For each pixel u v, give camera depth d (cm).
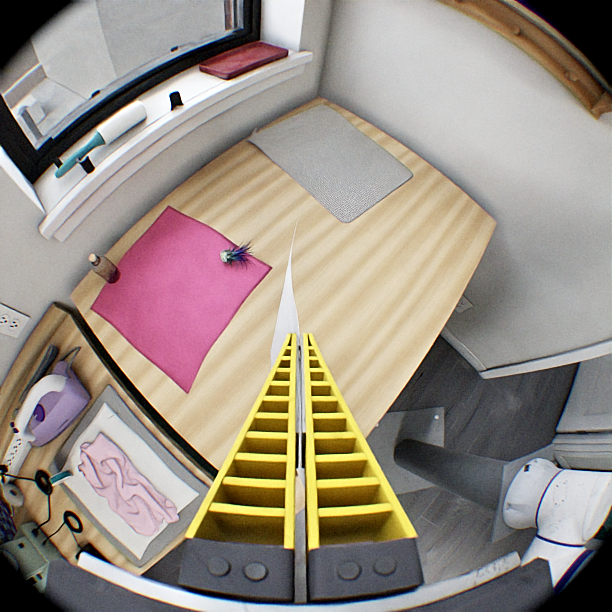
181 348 53.4
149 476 48.9
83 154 38.7
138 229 59.6
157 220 60.5
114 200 51.8
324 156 69.5
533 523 35.7
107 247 59.5
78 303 53.6
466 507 117.9
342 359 55.7
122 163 43.9
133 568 41.2
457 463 76.9
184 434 49.1
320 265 60.6
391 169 70.3
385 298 59.9
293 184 65.9
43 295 48.1
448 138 63.7
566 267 60.1
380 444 125.3
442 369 138.9
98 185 42.5
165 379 51.6
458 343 136.4
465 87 47.0
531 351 96.6
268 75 54.5
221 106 54.7
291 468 6.4
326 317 57.7
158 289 56.2
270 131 70.9
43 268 44.2
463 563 105.8
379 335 57.6
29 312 46.0
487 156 58.8
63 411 45.8
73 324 56.9
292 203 64.3
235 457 6.6
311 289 59.0
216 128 61.2
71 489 44.3
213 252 59.3
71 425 50.3
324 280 59.8
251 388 52.7
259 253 60.2
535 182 52.3
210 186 64.1
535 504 37.3
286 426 8.2
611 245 41.0
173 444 53.0
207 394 51.7
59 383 44.5
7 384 44.6
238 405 51.7
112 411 51.7
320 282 59.6
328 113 72.2
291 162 67.7
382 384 54.9
